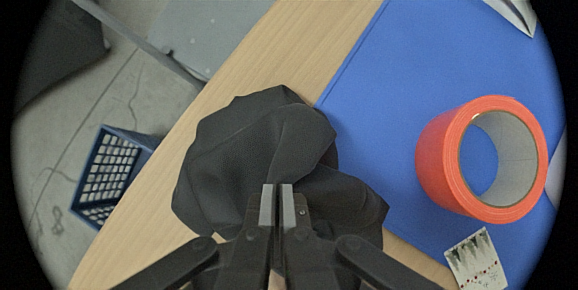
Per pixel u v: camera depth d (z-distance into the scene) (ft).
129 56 3.545
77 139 3.456
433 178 0.639
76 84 3.568
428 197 0.729
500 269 0.682
